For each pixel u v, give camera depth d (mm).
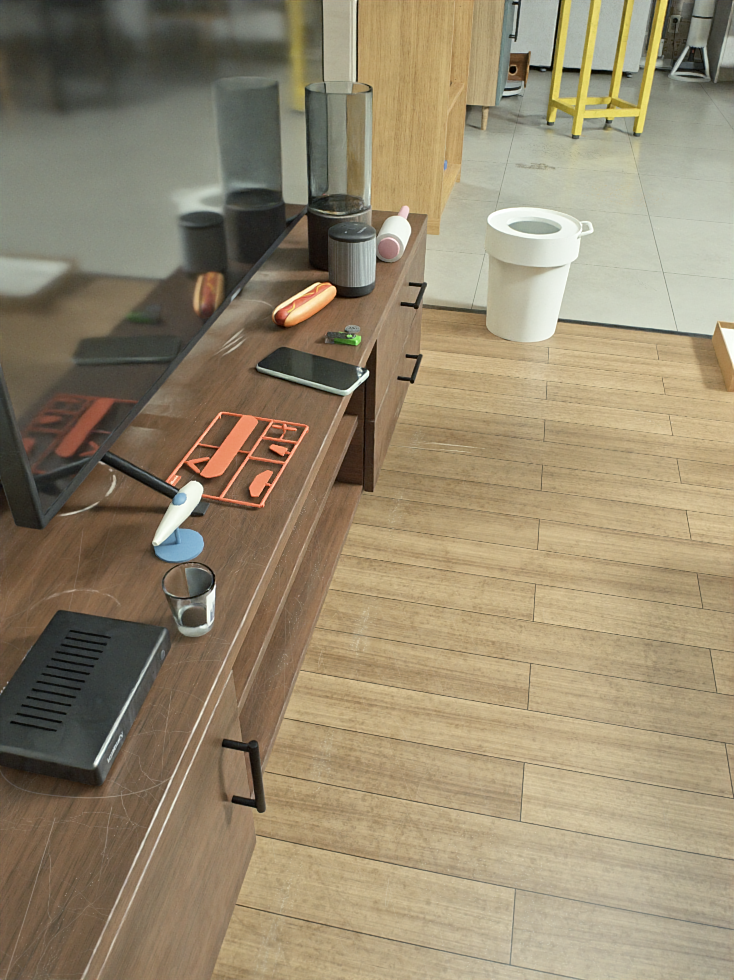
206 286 1078
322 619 1367
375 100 2652
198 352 1184
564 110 4108
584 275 2602
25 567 808
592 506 1626
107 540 844
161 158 893
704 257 2758
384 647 1319
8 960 507
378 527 1565
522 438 1823
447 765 1141
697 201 3273
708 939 946
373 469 1438
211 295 1101
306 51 1366
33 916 531
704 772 1133
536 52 5560
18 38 618
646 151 3909
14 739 610
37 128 661
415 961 926
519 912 973
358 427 1388
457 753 1157
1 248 639
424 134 2684
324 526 1366
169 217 936
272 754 1152
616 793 1106
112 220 807
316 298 1272
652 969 918
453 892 993
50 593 779
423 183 2783
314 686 1252
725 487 1683
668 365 2115
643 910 975
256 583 795
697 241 2886
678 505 1632
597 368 2095
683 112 4677
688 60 5645
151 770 624
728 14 5294
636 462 1753
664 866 1021
